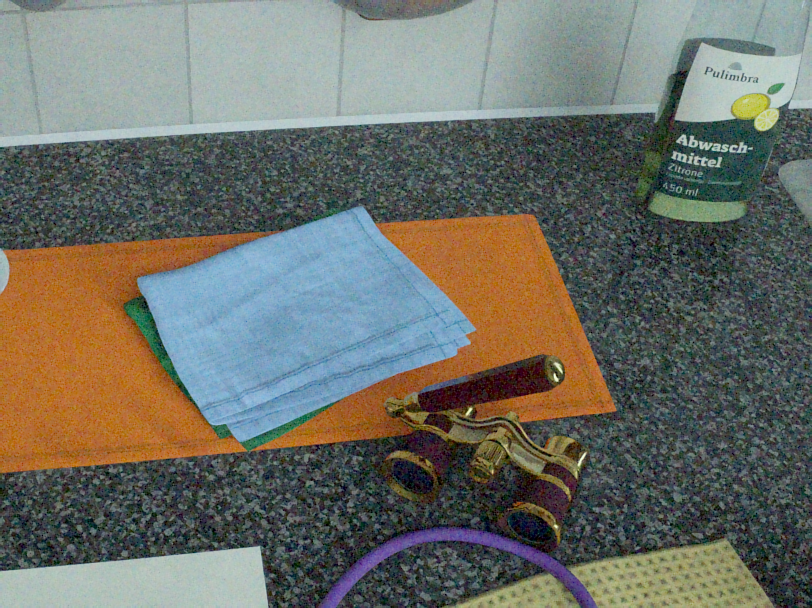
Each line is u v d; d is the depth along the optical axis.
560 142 0.762
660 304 0.655
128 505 0.522
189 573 0.498
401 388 0.589
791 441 0.586
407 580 0.507
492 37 0.730
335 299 0.620
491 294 0.646
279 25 0.691
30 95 0.689
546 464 0.531
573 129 0.775
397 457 0.522
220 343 0.589
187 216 0.674
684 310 0.653
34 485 0.524
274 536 0.517
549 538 0.518
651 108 0.800
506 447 0.524
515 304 0.642
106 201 0.677
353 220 0.664
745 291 0.670
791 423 0.596
